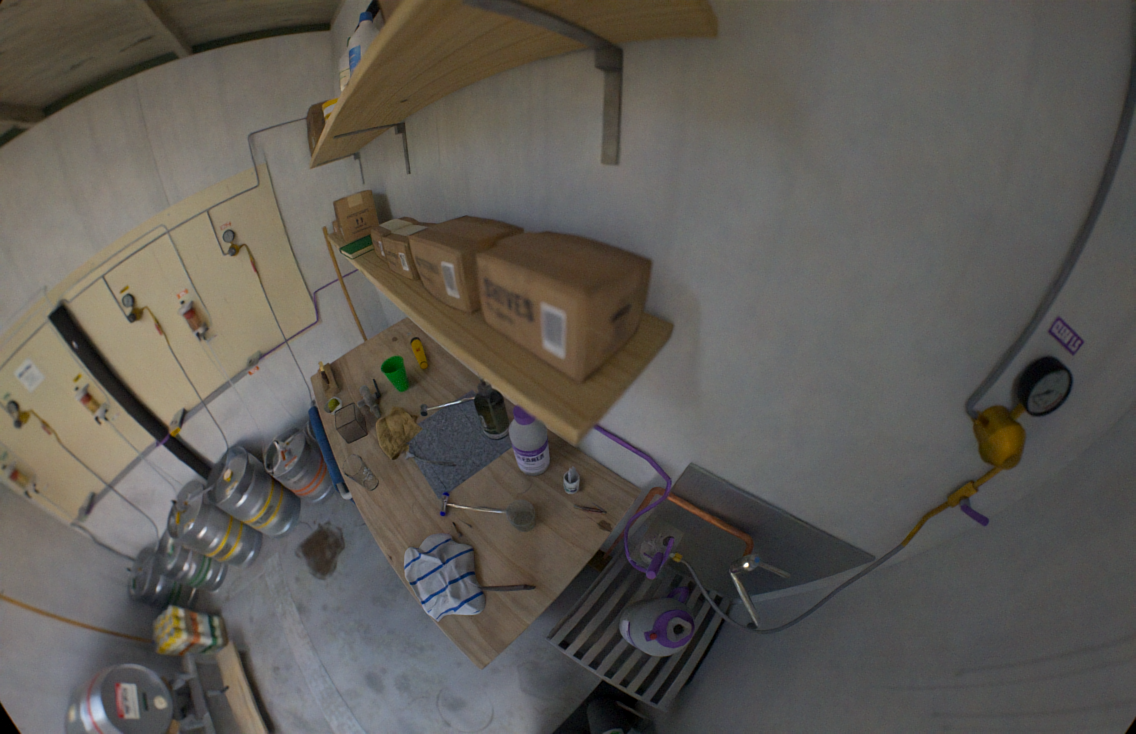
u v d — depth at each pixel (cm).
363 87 18.7
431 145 46.6
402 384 80.4
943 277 10.4
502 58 20.9
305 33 36.9
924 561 14.9
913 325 14.4
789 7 7.5
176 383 49.3
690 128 21.0
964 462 11.2
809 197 17.5
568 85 25.0
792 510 35.0
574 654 56.2
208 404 68.3
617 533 90.4
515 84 28.4
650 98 21.2
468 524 52.9
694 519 53.3
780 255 22.4
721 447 40.1
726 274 27.6
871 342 18.6
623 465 61.6
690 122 20.6
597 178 31.1
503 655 75.1
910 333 14.9
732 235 24.9
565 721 50.8
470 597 39.2
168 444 42.2
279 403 110.4
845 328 20.4
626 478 63.9
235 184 52.3
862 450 22.9
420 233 34.1
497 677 66.2
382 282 42.4
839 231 16.9
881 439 20.5
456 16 10.4
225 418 78.6
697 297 31.5
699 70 16.5
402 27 9.8
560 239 28.8
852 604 24.2
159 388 40.3
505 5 9.6
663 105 21.0
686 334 35.1
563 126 29.1
